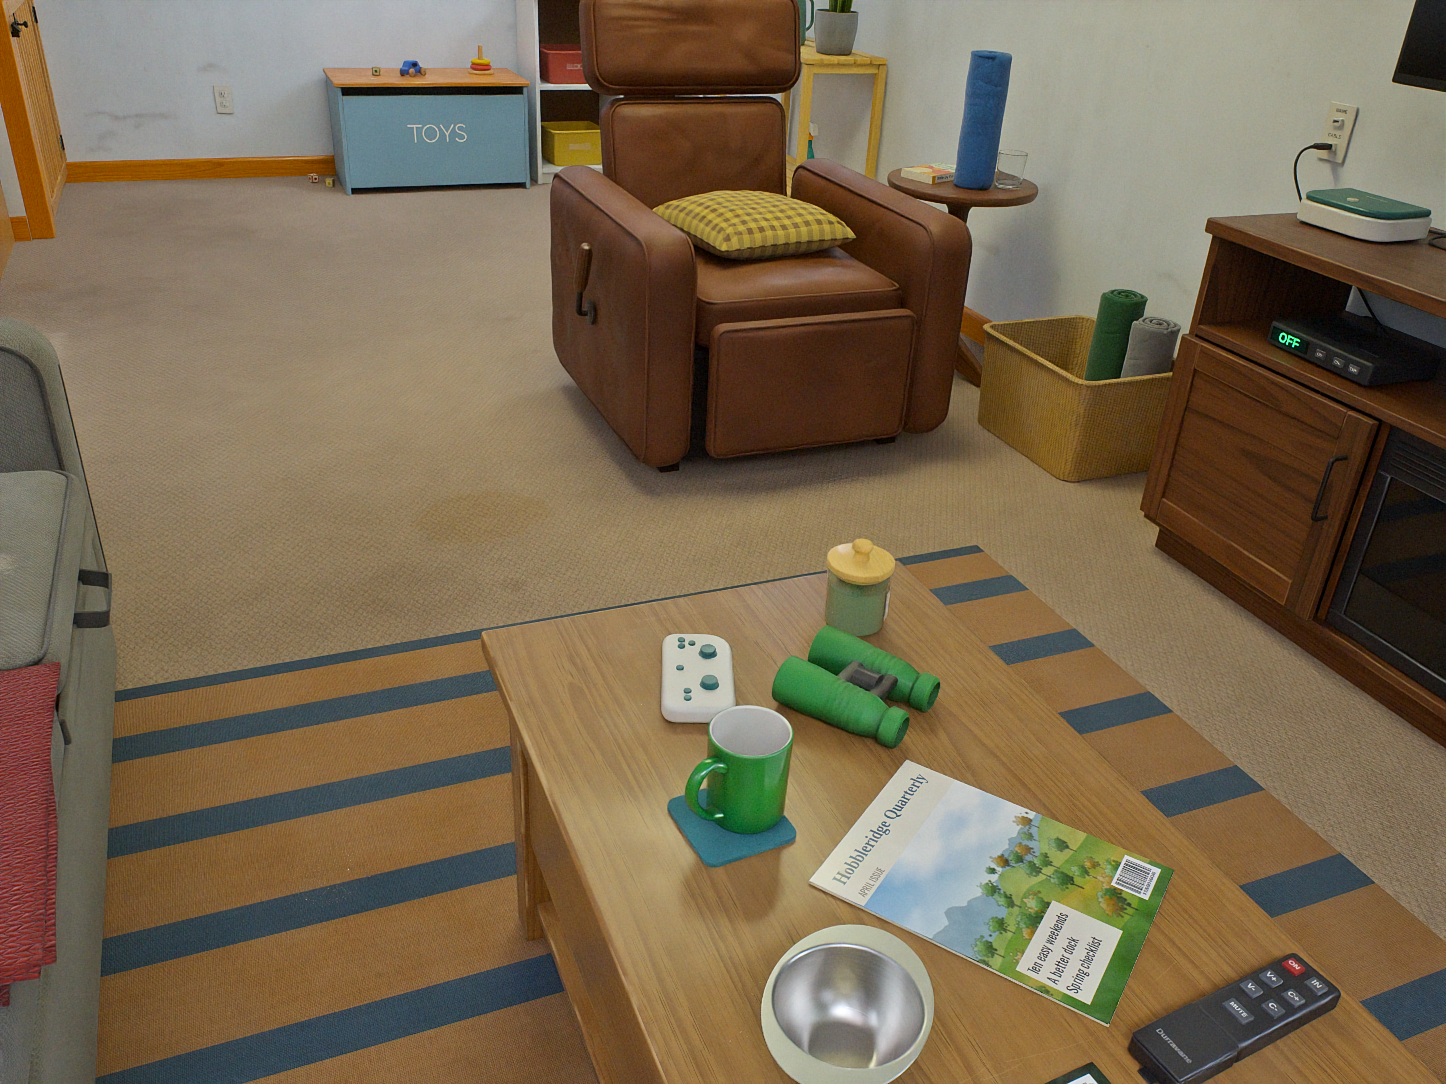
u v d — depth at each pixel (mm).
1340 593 2202
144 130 5095
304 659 2116
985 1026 950
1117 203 3180
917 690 1290
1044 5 3335
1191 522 2481
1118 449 2949
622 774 1195
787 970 921
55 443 1834
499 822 1779
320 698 2020
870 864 1096
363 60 5296
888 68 4131
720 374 2648
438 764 1887
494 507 2673
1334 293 2523
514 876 1684
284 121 5288
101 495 2626
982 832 1142
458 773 1871
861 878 1080
